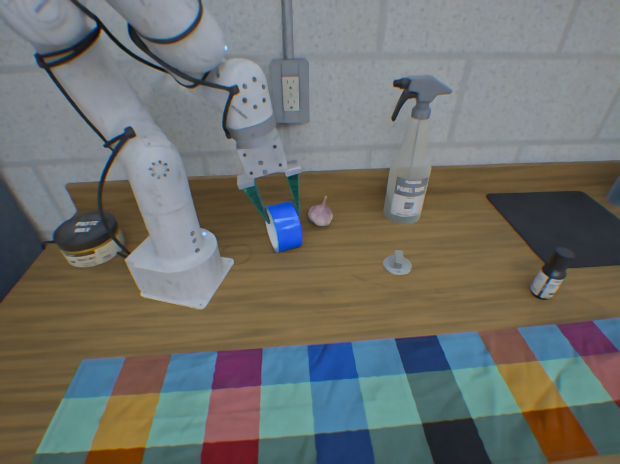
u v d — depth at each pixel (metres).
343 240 0.713
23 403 0.437
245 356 0.495
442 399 0.441
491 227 0.747
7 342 0.513
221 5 0.608
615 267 0.641
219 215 0.789
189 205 0.515
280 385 0.459
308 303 0.576
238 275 0.631
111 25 0.611
